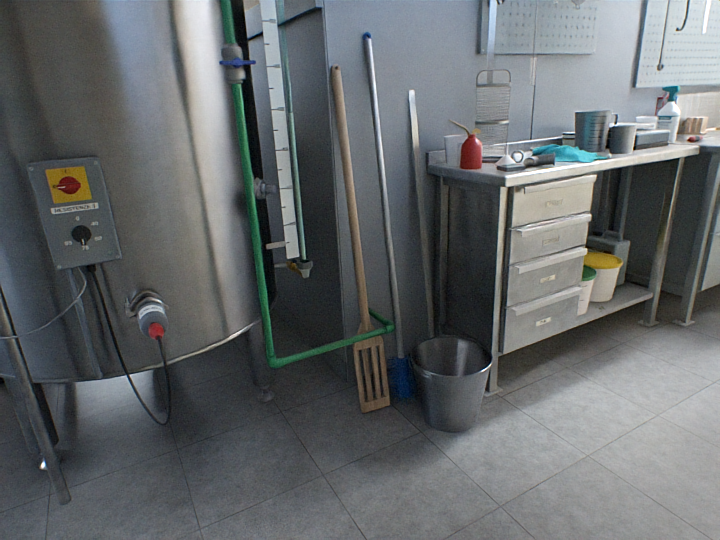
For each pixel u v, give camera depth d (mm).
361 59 1687
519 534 1318
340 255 1872
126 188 1260
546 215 1777
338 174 1769
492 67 1895
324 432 1764
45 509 1480
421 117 1878
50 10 1085
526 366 2124
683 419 1738
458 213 1941
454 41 1855
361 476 1549
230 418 1869
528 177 1639
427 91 1858
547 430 1716
